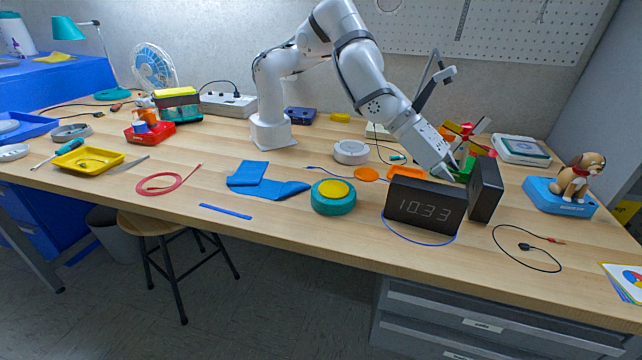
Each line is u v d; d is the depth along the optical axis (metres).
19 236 1.073
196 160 0.816
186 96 0.983
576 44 0.825
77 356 1.049
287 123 0.880
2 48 1.509
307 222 0.605
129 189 0.686
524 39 0.852
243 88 1.235
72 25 1.049
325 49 0.660
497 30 0.858
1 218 1.012
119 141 0.904
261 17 1.053
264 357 1.065
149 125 0.906
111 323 1.156
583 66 0.866
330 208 0.610
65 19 1.030
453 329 0.619
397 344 0.711
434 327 0.624
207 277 1.358
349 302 1.268
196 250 1.499
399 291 0.565
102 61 1.329
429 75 1.000
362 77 0.533
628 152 0.655
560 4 0.788
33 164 0.771
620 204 0.919
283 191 0.677
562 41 0.830
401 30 0.929
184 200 0.656
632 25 0.711
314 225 0.597
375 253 0.536
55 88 1.165
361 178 0.749
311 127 1.048
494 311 0.534
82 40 1.336
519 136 0.964
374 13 0.924
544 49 0.852
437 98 1.034
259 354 1.073
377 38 0.961
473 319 0.543
